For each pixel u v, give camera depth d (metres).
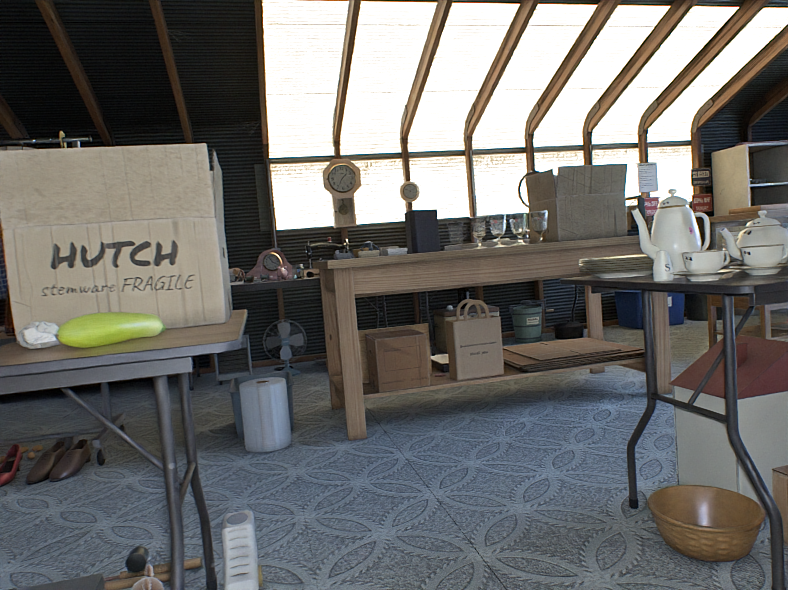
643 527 1.754
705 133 6.114
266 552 1.790
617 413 2.916
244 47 4.164
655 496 1.722
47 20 3.513
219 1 3.765
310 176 5.236
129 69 4.190
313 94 4.773
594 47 4.780
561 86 4.950
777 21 4.837
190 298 1.261
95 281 1.218
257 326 5.196
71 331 0.989
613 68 5.077
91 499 2.343
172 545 1.144
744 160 5.629
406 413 3.234
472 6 4.149
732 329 1.423
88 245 1.212
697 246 1.517
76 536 2.013
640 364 3.364
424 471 2.350
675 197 1.542
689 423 1.916
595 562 1.585
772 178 5.925
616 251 3.095
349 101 4.931
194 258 1.259
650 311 1.722
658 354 3.183
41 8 3.430
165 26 3.801
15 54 3.898
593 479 2.136
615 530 1.750
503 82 5.015
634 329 5.511
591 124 5.628
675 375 3.597
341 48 4.335
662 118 5.926
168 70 4.052
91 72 4.161
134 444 1.282
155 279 1.243
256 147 5.112
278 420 2.770
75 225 1.204
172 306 1.254
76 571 1.769
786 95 5.666
